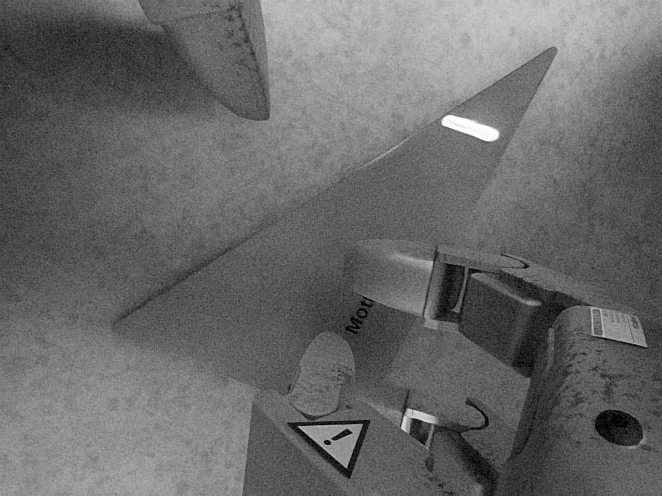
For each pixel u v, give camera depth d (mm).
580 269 227
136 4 156
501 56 197
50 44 151
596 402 70
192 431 184
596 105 215
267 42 170
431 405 159
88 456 175
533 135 208
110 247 165
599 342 84
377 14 179
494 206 208
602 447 63
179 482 186
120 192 164
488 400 224
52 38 151
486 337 128
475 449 138
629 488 58
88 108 157
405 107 189
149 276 171
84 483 176
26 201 156
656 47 219
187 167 169
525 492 66
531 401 89
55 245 160
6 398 163
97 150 159
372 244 154
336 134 182
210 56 78
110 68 157
